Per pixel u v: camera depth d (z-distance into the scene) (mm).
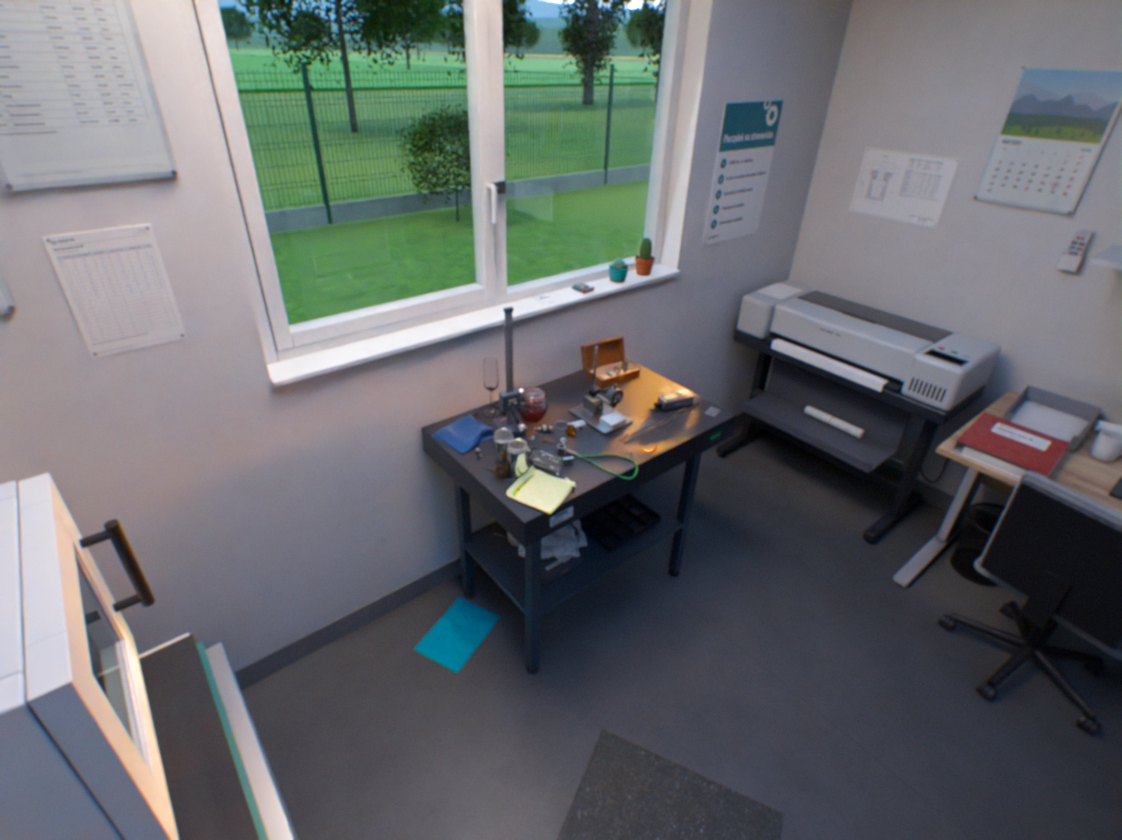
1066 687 2130
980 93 2459
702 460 3437
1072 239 2349
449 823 1802
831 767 1963
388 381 2017
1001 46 2363
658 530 2462
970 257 2663
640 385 2432
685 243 2691
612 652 2326
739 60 2424
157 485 1684
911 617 2497
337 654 2297
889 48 2664
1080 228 2343
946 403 2443
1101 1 2114
